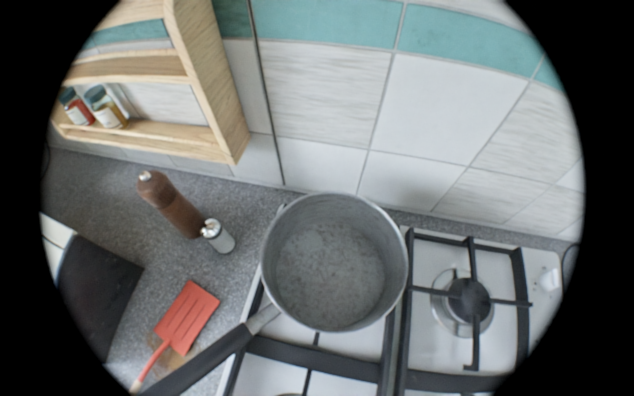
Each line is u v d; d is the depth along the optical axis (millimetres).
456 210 441
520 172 322
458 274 392
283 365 329
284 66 276
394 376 317
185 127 399
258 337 340
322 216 392
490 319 348
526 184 338
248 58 275
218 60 262
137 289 393
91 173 544
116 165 556
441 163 349
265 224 462
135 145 380
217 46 253
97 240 444
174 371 205
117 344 339
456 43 209
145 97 367
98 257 311
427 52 225
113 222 468
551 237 429
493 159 316
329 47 245
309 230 397
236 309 378
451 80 242
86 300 290
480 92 243
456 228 450
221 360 219
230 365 328
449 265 405
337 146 370
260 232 453
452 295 339
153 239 447
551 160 286
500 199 383
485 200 395
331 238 389
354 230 396
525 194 357
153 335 352
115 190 513
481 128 281
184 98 353
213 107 274
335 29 227
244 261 423
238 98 327
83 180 533
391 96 278
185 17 194
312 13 219
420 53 227
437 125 295
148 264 419
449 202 425
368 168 398
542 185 329
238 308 379
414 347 337
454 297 341
